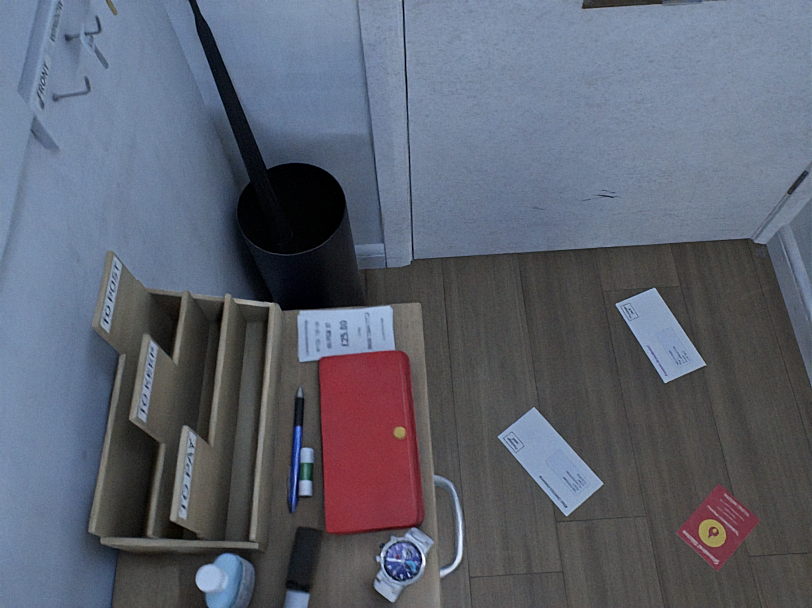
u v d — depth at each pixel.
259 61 1.150
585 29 1.128
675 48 1.176
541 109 1.294
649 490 1.519
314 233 1.556
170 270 0.995
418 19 1.091
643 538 1.477
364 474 0.730
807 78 1.259
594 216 1.637
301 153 1.369
